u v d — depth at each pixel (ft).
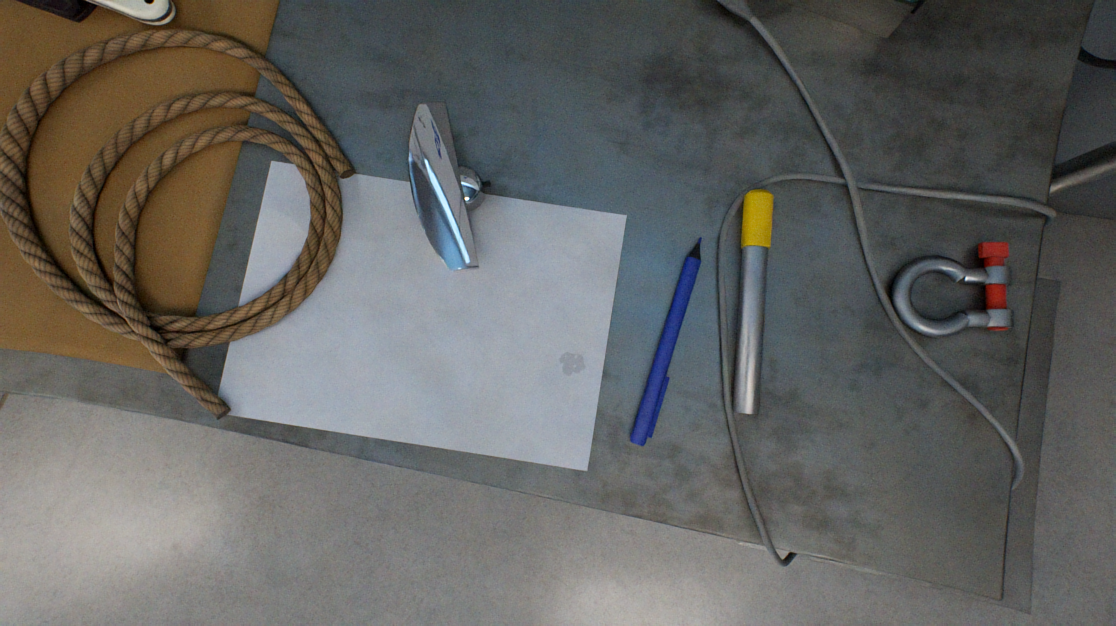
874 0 1.258
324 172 1.287
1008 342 1.266
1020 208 1.300
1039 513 3.902
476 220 1.306
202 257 1.303
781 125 1.328
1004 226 1.296
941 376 1.247
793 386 1.259
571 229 1.301
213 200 1.318
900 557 1.216
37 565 3.928
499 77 1.347
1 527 3.959
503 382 1.263
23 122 1.309
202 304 1.291
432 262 1.295
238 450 3.995
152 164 1.294
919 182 1.309
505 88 1.344
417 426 1.253
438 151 1.242
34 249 1.277
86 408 4.038
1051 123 1.322
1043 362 3.703
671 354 1.245
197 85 1.350
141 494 3.968
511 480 1.241
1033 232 1.293
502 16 1.365
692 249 1.296
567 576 3.879
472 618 3.854
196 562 3.912
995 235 1.293
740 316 1.241
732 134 1.326
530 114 1.336
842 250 1.293
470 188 1.250
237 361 1.273
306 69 1.353
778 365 1.264
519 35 1.359
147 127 1.317
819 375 1.261
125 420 4.026
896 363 1.263
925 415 1.249
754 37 1.353
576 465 1.241
